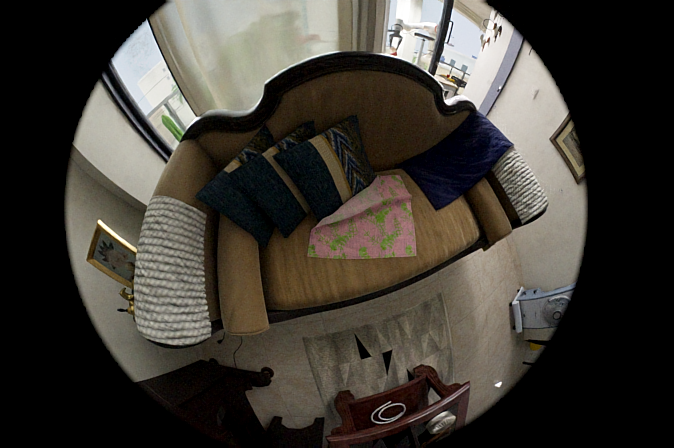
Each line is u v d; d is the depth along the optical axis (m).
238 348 0.591
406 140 0.590
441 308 0.663
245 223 0.440
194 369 0.309
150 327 0.100
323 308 0.533
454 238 0.488
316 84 0.362
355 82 0.361
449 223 0.514
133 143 0.330
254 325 0.312
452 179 0.601
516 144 0.539
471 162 0.528
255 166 0.399
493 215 0.425
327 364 0.566
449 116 0.515
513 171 0.325
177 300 0.190
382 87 0.376
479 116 0.441
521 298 0.389
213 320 0.294
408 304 0.720
